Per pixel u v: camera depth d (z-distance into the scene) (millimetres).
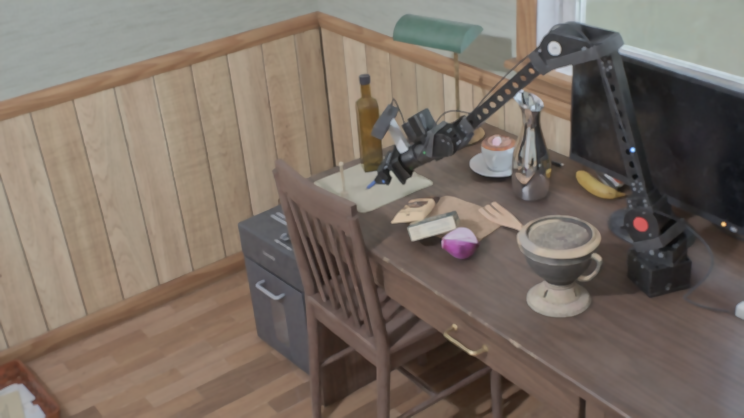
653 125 1980
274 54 3264
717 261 1979
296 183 2205
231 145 3294
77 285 3128
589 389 1655
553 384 1748
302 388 2875
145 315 3294
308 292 2507
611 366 1705
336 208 2100
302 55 3336
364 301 2468
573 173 2384
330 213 2127
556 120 2493
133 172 3102
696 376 1663
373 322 2225
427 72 2896
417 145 2180
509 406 2730
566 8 2425
